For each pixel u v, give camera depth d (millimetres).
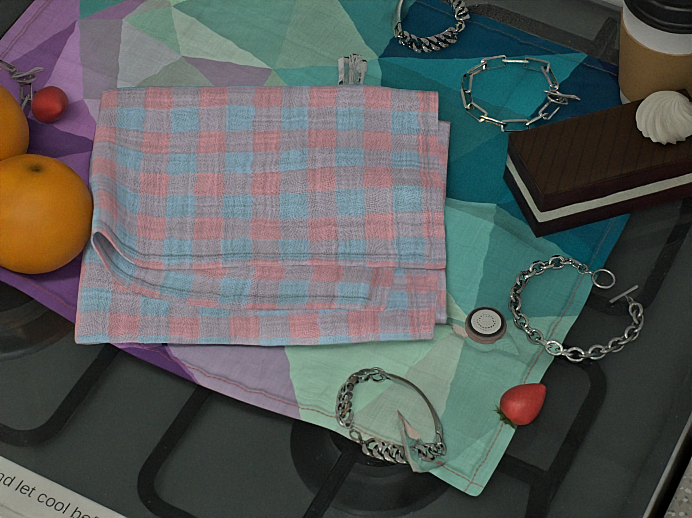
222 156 1043
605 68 1110
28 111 1076
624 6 1021
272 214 1017
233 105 1061
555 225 1014
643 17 1002
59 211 951
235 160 1041
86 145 1057
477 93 1093
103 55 1109
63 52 1110
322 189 1020
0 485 900
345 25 1130
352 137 1048
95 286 979
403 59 1105
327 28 1128
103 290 978
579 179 992
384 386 949
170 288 982
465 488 908
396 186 1016
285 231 1009
